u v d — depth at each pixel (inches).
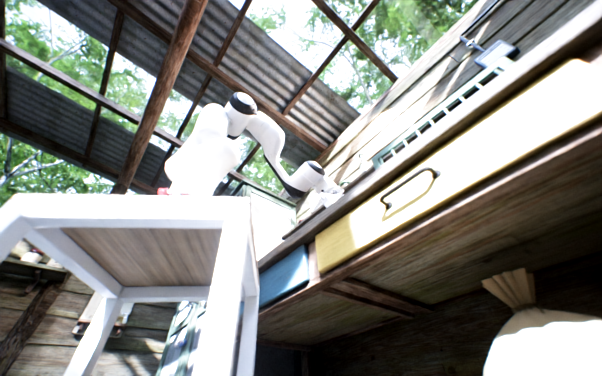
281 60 74.00
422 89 61.47
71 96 450.71
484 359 32.12
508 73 17.86
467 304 35.85
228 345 11.72
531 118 16.37
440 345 36.17
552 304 29.44
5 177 395.83
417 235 21.01
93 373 66.09
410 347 39.22
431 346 37.00
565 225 22.12
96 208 16.89
